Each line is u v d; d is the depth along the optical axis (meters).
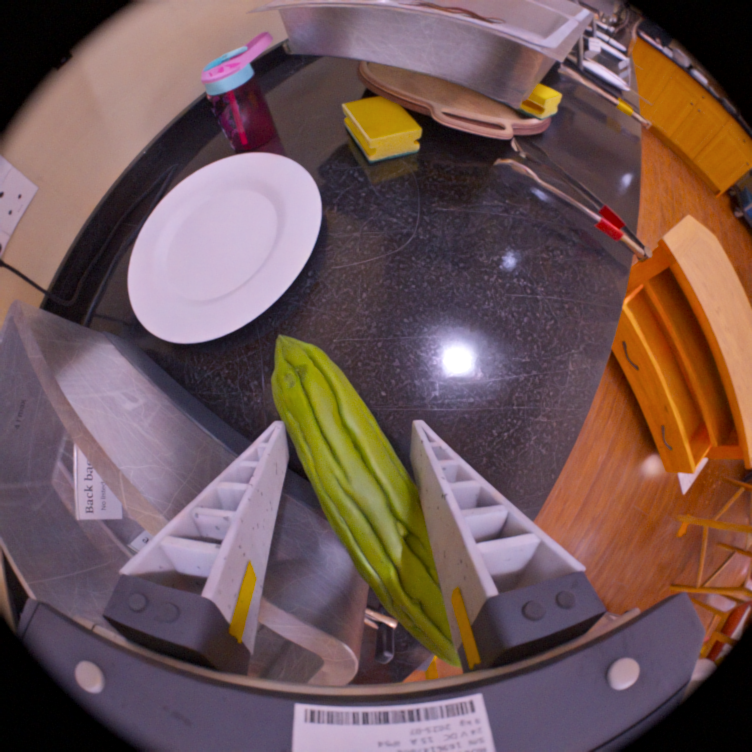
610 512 1.104
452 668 1.013
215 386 0.322
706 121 0.867
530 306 0.325
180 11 0.166
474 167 0.356
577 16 0.168
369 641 0.274
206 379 0.323
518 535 0.068
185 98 0.335
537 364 0.315
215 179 0.346
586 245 0.336
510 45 0.150
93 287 0.353
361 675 0.264
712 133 0.908
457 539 0.067
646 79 1.015
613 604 1.015
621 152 0.368
